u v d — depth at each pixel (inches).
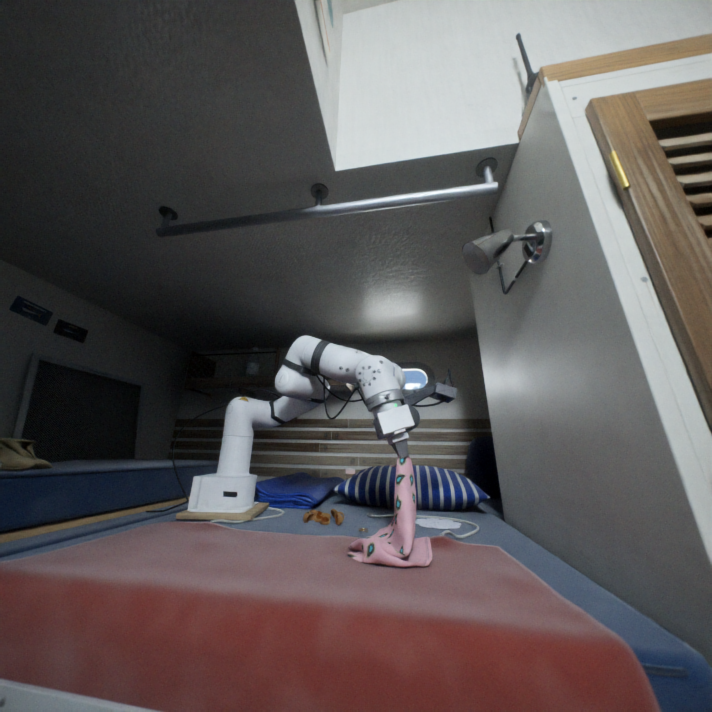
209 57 18.10
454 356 60.03
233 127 21.99
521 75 25.06
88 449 45.19
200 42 17.44
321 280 41.29
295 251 35.43
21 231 33.09
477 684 9.29
